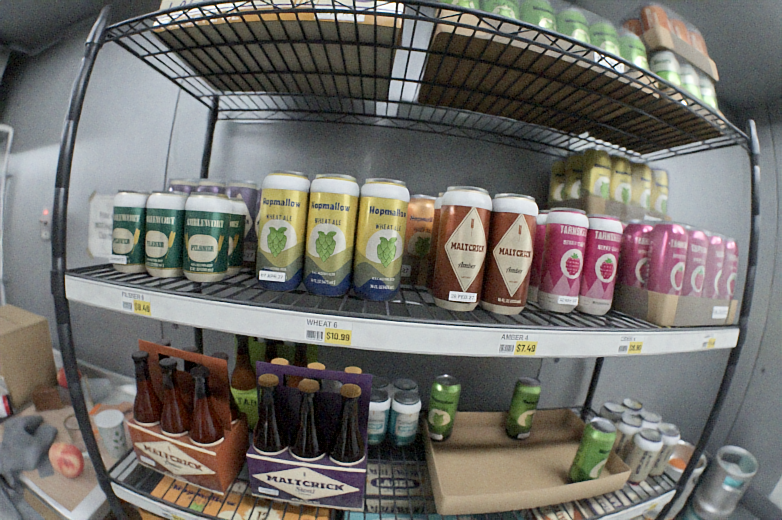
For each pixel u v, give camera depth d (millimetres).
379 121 774
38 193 727
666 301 361
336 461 435
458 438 674
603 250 413
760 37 337
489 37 364
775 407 534
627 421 534
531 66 404
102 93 711
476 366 856
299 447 431
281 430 446
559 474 530
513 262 376
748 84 594
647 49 401
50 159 718
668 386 914
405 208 401
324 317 324
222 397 462
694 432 960
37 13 435
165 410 413
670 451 446
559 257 422
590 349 343
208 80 524
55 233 293
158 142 747
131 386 787
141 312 314
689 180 830
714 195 841
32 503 410
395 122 776
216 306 317
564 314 424
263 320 321
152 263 366
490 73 458
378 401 622
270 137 765
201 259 375
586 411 802
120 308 312
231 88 580
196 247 372
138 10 680
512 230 373
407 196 399
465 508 438
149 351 457
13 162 697
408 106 772
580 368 876
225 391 461
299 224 393
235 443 478
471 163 795
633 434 508
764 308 714
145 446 409
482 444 651
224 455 433
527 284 388
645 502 408
